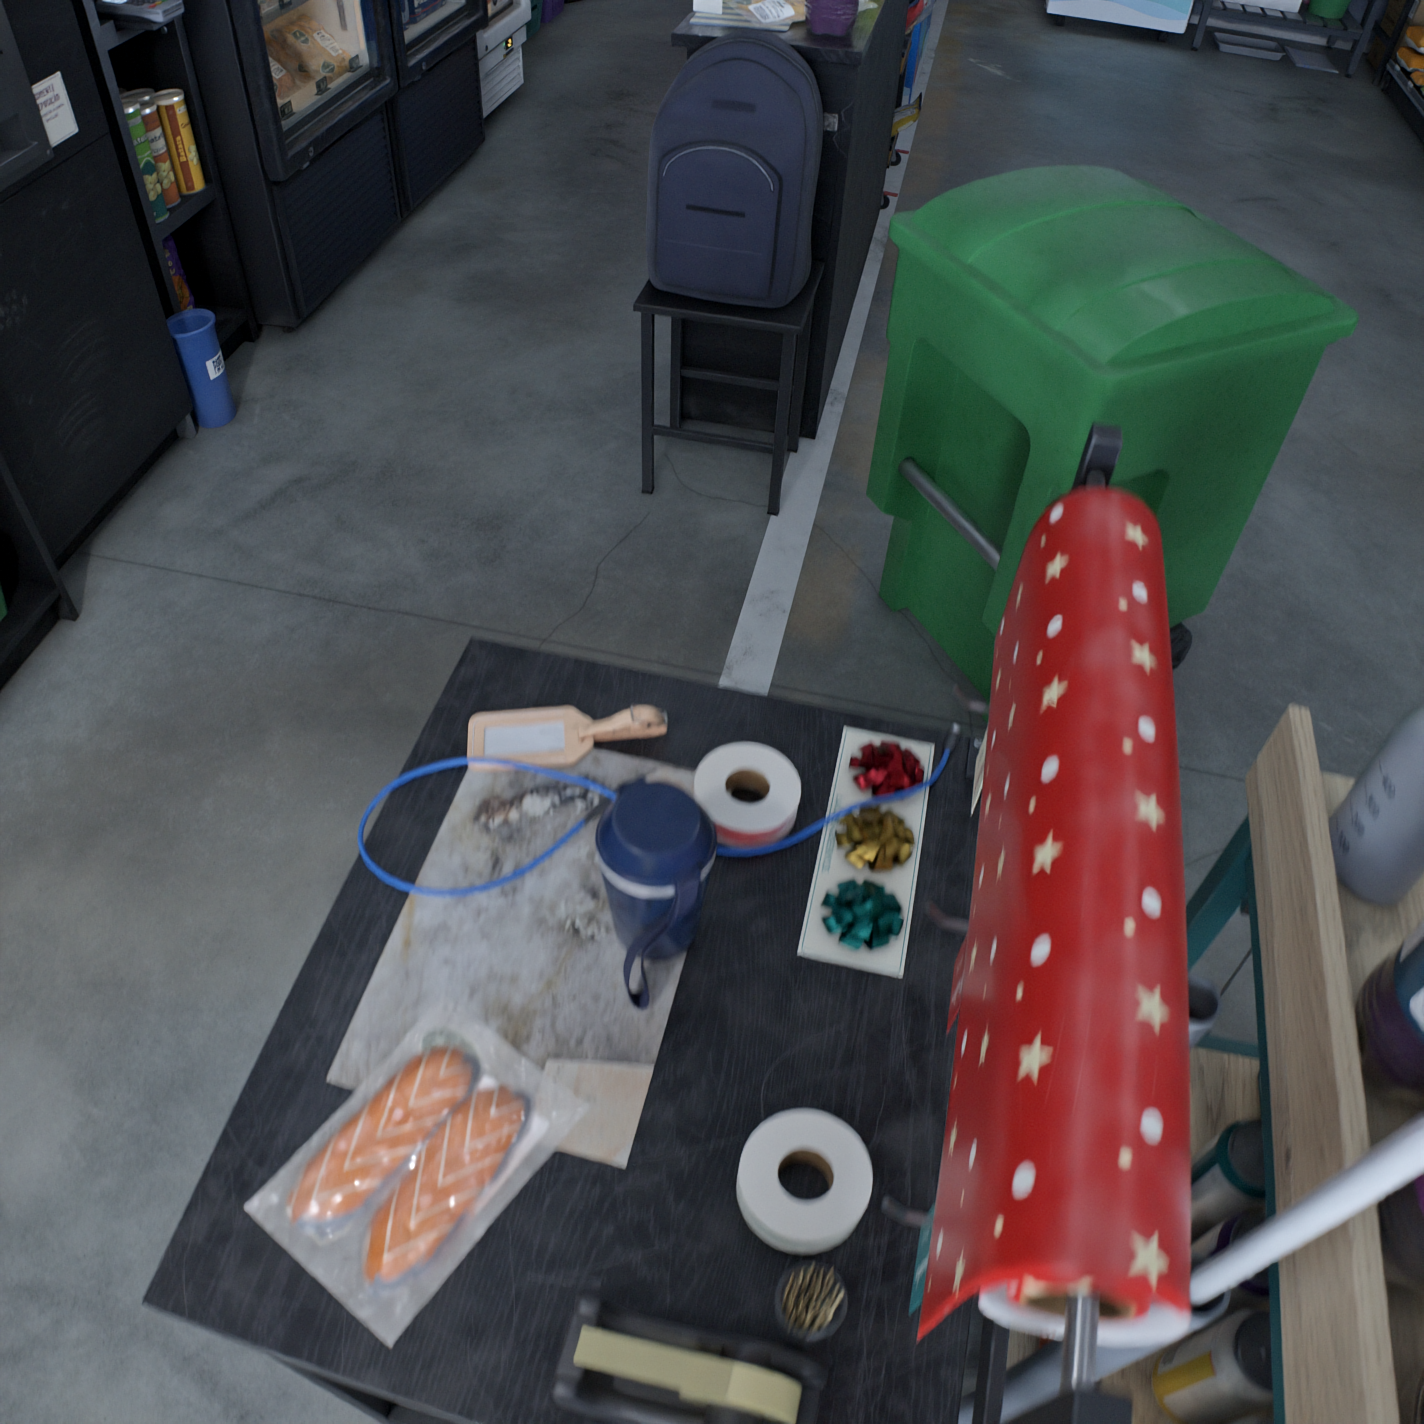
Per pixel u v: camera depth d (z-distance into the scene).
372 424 2.511
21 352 1.858
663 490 2.355
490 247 3.117
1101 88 4.280
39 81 1.732
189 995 1.559
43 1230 1.321
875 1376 0.606
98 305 2.029
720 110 1.812
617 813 0.704
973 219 1.497
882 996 0.773
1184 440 1.476
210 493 2.341
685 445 2.465
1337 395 2.719
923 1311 0.465
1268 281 1.385
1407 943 0.577
